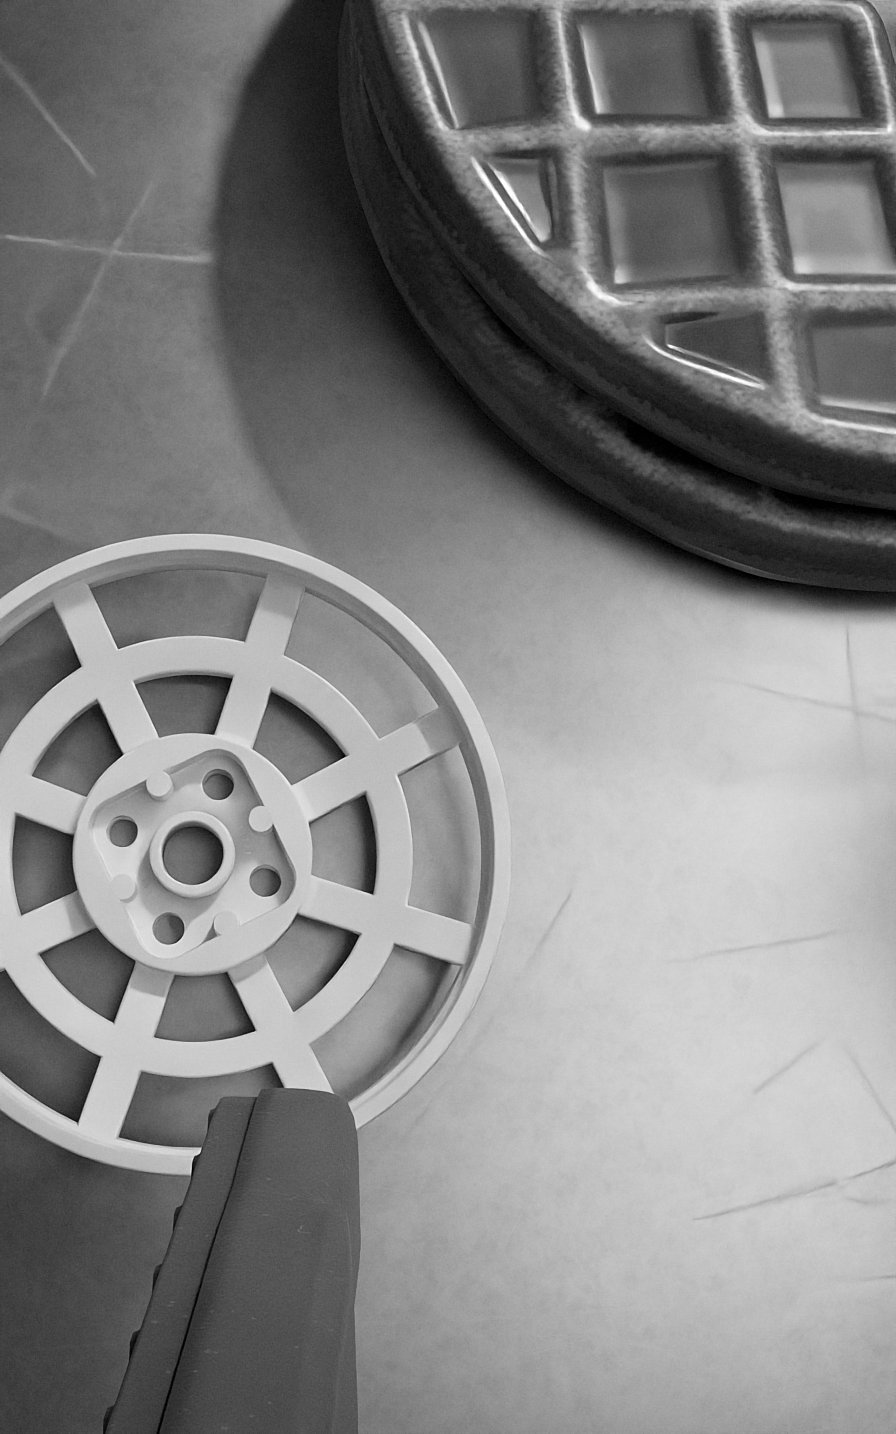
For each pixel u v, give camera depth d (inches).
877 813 10.07
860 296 9.07
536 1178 9.42
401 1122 9.41
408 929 9.27
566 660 10.06
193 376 10.17
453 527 10.15
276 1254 4.00
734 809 9.98
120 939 9.08
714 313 8.96
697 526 9.68
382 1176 9.33
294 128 10.59
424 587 10.05
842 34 9.50
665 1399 9.23
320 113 10.63
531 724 9.95
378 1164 9.35
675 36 9.35
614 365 8.96
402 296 10.17
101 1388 8.91
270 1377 3.45
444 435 10.26
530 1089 9.52
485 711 9.94
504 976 9.64
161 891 9.32
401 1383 9.10
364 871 9.68
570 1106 9.53
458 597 10.06
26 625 9.75
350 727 9.50
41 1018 9.31
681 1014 9.70
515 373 9.58
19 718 9.64
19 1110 8.60
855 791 10.09
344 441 10.19
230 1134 4.77
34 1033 9.28
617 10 9.32
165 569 9.51
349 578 9.37
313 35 10.75
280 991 9.22
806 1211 9.54
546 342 9.18
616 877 9.82
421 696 9.92
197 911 9.32
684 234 9.11
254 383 10.20
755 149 9.19
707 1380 9.28
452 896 9.70
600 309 8.87
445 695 9.41
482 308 9.62
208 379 10.18
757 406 8.85
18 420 10.00
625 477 9.61
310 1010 9.17
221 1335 3.61
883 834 10.05
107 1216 9.12
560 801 9.88
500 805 9.21
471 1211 9.35
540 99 9.15
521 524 10.20
